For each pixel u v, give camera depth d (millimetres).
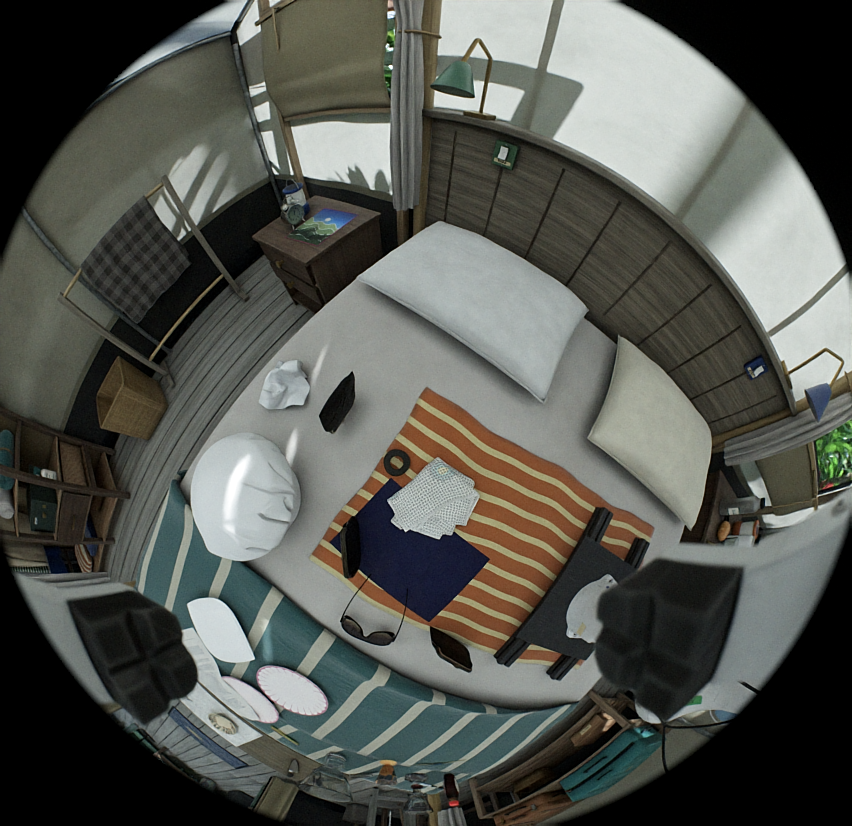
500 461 552
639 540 464
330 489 518
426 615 428
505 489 532
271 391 552
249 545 331
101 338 639
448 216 756
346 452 547
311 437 553
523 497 526
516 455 558
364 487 522
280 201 1280
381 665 362
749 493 510
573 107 251
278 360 614
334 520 493
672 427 459
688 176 193
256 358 1225
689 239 271
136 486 895
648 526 492
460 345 647
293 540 473
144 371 1094
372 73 311
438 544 487
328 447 548
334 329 650
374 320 663
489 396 605
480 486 533
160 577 360
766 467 332
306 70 289
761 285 187
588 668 342
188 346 1242
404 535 491
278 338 1271
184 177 589
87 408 647
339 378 603
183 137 374
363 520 497
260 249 1501
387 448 555
